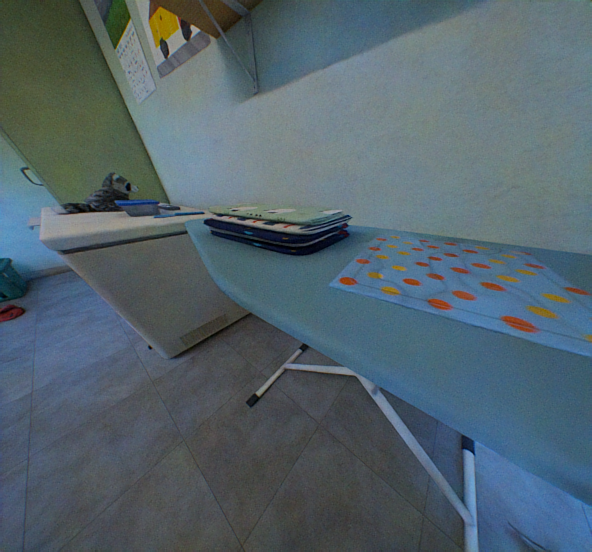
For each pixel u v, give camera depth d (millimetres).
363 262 218
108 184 800
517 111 296
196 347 956
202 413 682
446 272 194
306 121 502
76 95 936
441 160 379
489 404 81
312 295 159
